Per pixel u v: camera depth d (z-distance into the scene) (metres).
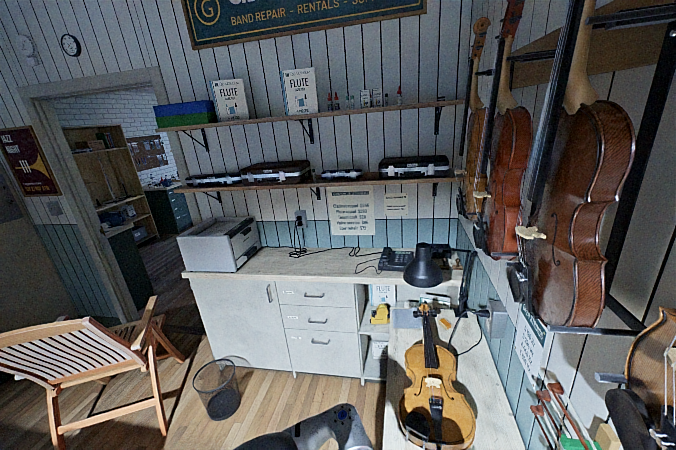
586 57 0.357
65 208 2.407
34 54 1.932
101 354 1.618
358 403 1.907
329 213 1.969
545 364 0.712
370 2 1.480
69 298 2.822
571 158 0.382
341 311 1.799
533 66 0.713
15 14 1.867
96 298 2.758
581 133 0.366
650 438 0.250
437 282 1.111
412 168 1.502
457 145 1.659
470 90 0.876
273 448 0.431
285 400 1.975
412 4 1.451
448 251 1.833
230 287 1.898
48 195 2.368
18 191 2.438
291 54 1.647
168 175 5.944
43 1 1.803
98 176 4.549
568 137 0.390
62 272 2.712
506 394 0.989
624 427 0.280
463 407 0.850
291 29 1.594
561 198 0.404
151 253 4.566
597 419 0.522
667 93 0.352
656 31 0.368
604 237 0.500
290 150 1.858
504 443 0.826
